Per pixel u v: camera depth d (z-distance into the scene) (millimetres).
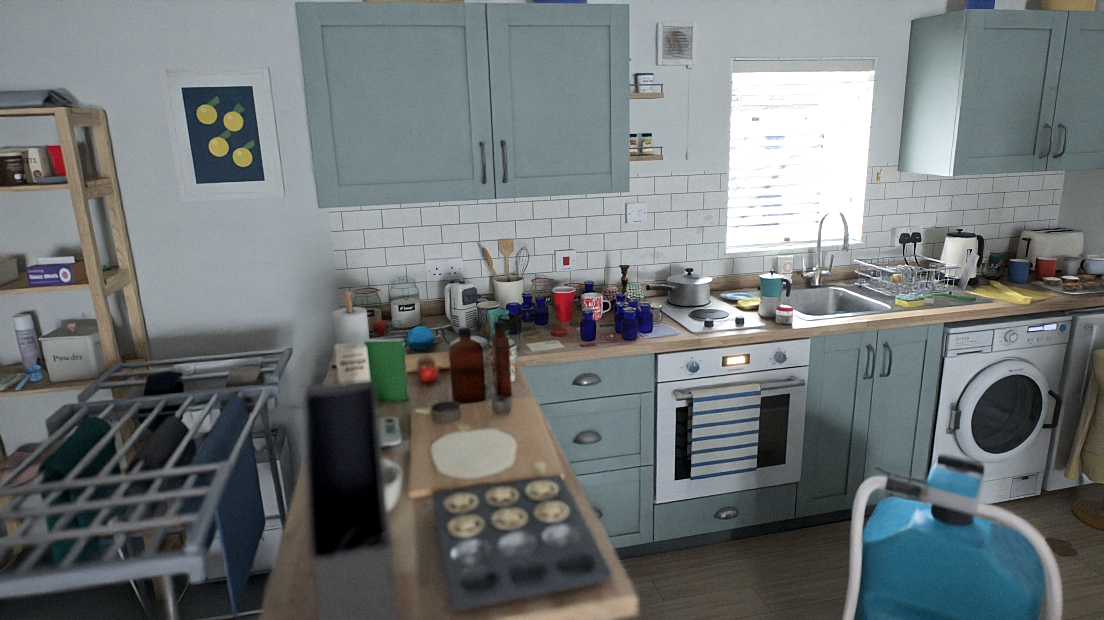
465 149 2351
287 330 2682
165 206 2476
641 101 2774
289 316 2671
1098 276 3103
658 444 2466
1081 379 2837
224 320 2620
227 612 2423
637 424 2461
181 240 2516
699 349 2421
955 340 2651
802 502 2708
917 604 1709
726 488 2580
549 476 1453
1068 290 2825
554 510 1313
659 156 2721
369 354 1891
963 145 2781
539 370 2316
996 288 2929
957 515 1636
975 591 1618
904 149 3058
